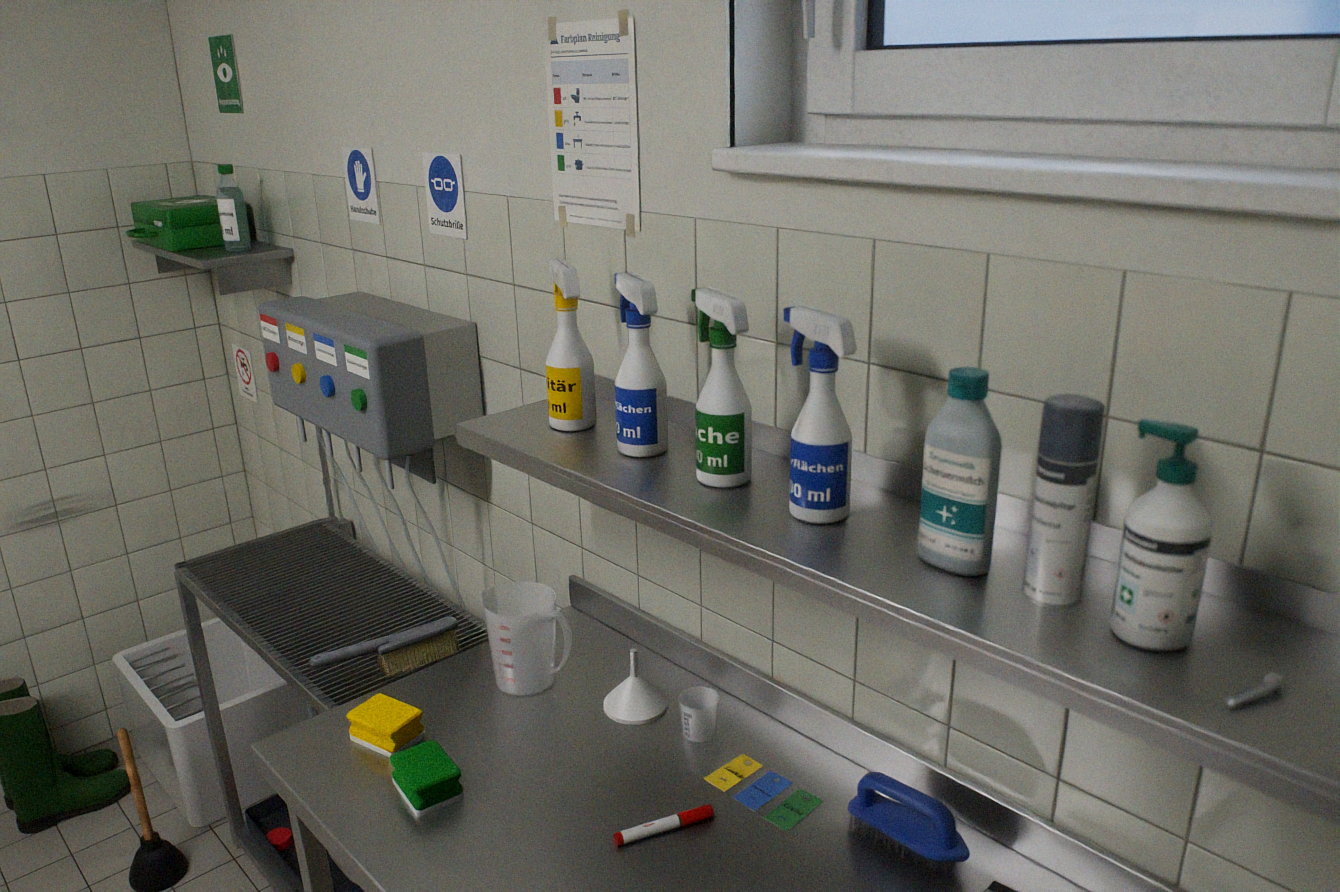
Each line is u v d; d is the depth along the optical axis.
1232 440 0.984
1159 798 1.138
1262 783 0.798
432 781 1.376
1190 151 1.066
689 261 1.476
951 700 1.326
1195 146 1.061
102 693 3.012
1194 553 0.897
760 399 1.441
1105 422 1.077
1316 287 0.898
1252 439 0.970
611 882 1.257
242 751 2.706
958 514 1.064
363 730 1.525
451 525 2.228
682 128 1.421
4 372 2.641
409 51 1.879
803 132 1.430
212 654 3.082
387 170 2.047
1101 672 0.907
